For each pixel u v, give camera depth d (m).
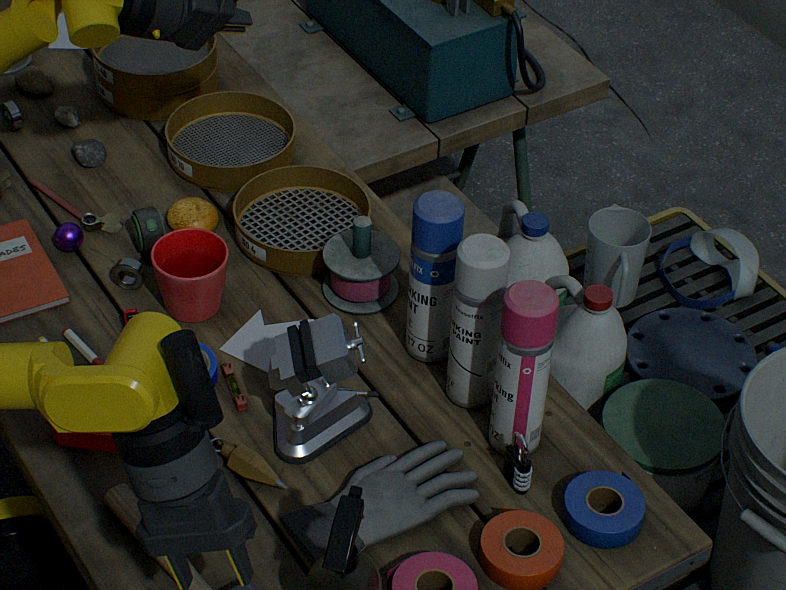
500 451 1.987
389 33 2.867
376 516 1.874
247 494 1.931
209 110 2.502
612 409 2.396
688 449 2.339
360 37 2.973
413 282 2.033
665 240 2.912
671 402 2.412
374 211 2.356
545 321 1.834
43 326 2.144
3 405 1.500
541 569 1.819
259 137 2.468
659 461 2.319
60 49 2.656
